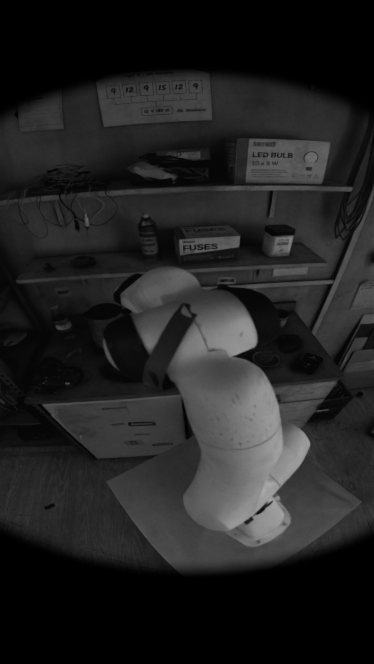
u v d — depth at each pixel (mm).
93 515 1273
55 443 1508
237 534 584
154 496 677
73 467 1499
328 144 648
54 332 1255
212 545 568
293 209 974
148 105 682
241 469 339
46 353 1137
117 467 1504
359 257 1163
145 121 716
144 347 308
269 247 946
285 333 1218
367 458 1493
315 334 1544
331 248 1117
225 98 684
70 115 680
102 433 1224
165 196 901
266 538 571
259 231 1032
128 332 312
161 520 624
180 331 309
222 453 323
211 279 1184
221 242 882
